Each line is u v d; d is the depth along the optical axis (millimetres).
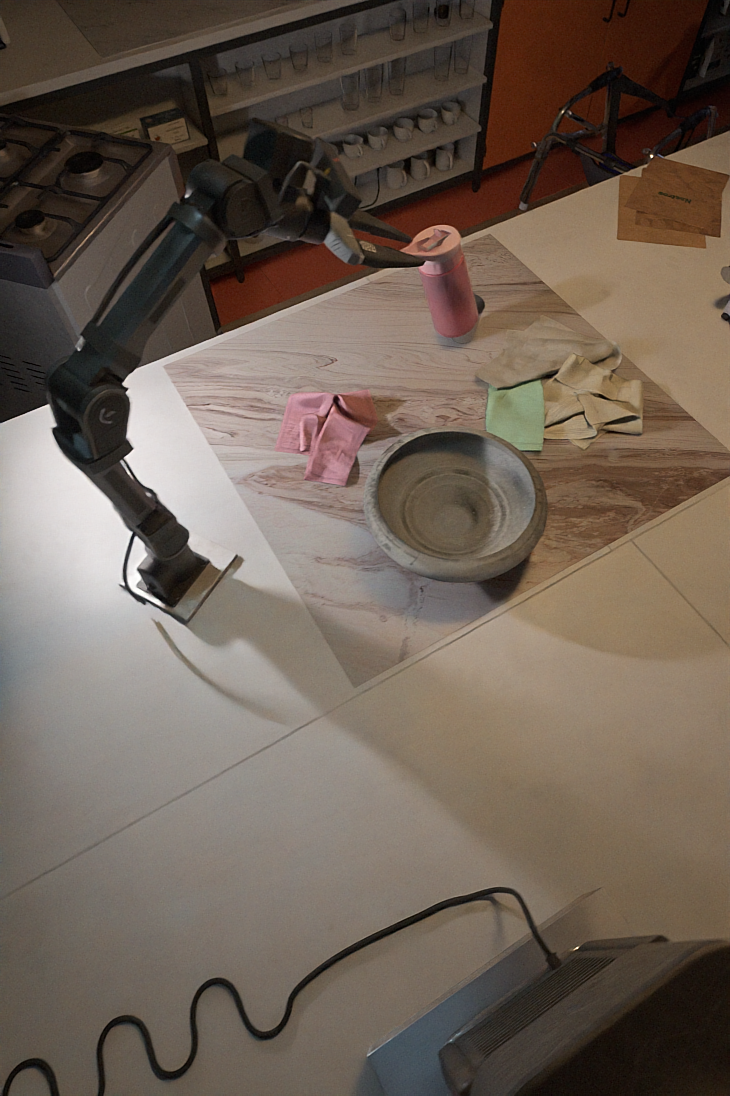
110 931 886
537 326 1435
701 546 1159
